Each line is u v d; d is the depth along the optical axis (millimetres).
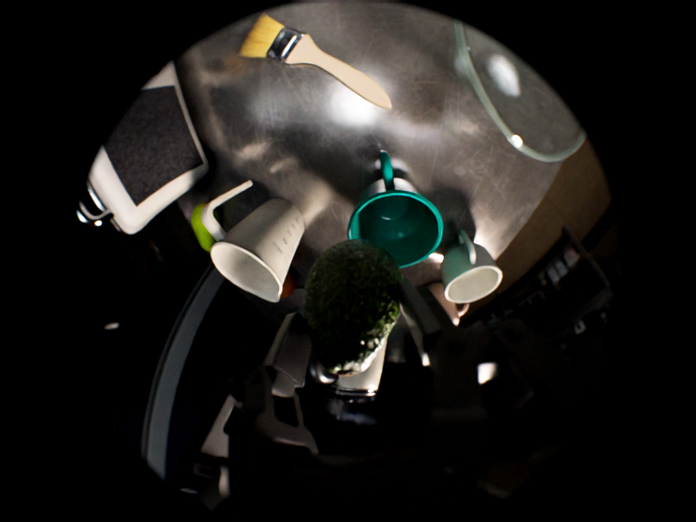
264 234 141
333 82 73
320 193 181
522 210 122
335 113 101
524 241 859
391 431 2887
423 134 104
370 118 102
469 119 74
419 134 105
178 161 78
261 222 147
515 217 135
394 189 99
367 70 60
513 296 1237
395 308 78
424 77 55
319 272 80
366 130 113
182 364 341
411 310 53
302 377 63
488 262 137
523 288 1088
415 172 140
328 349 62
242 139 118
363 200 111
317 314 70
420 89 67
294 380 57
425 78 56
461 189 139
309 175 161
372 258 79
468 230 180
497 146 82
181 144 72
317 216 210
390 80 66
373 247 86
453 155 111
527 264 1035
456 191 143
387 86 72
